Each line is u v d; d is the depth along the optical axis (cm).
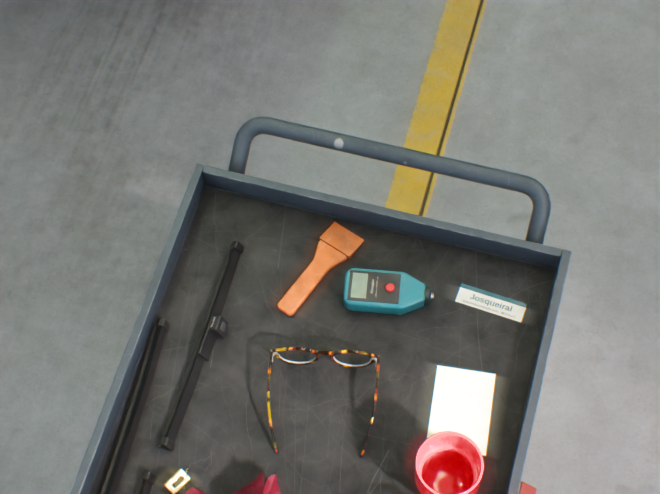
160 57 302.5
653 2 306.0
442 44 302.0
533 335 173.6
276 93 297.0
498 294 176.5
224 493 164.7
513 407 169.0
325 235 180.8
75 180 287.7
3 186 287.5
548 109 292.9
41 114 296.1
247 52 302.5
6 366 267.5
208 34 305.2
